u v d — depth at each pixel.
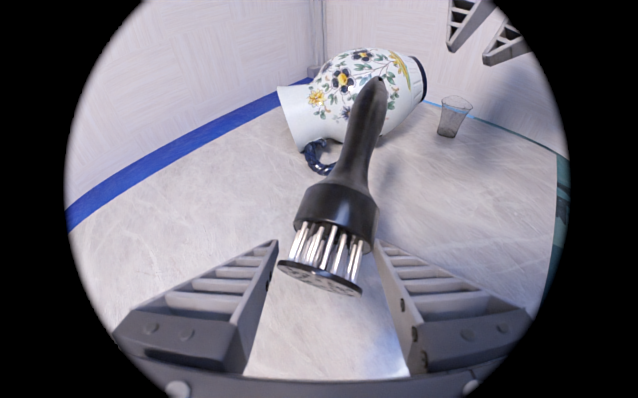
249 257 0.104
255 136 0.557
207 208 0.397
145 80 0.461
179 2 0.429
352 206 0.112
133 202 0.418
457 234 0.330
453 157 0.459
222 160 0.495
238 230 0.360
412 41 0.584
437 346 0.053
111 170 0.486
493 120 0.551
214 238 0.351
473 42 0.482
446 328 0.058
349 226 0.107
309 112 0.404
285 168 0.463
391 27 0.599
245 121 0.619
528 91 0.450
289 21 0.667
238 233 0.356
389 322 0.254
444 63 0.560
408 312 0.068
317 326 0.256
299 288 0.290
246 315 0.071
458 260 0.301
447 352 0.051
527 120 0.487
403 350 0.070
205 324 0.062
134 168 0.502
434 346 0.053
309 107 0.403
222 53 0.568
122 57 0.400
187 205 0.405
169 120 0.547
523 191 0.380
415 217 0.358
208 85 0.582
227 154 0.510
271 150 0.510
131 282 0.299
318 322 0.259
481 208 0.361
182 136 0.588
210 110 0.621
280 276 0.303
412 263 0.100
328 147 0.506
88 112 0.392
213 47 0.542
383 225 0.351
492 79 0.499
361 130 0.155
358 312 0.265
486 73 0.501
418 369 0.057
